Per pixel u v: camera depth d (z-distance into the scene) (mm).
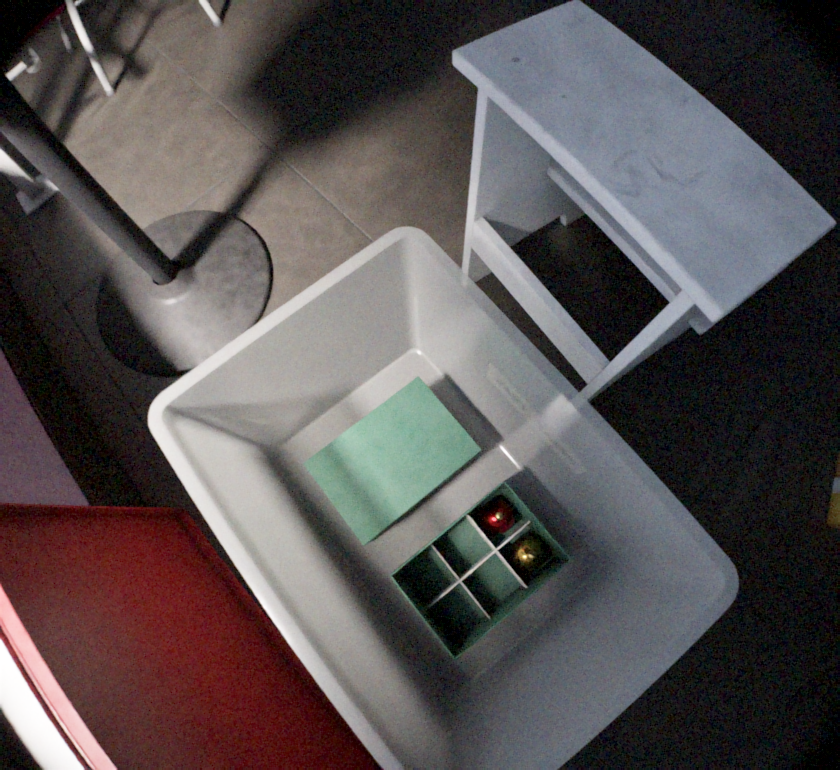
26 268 1010
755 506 816
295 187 1037
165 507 789
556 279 953
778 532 802
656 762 705
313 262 981
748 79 1113
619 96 456
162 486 860
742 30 1176
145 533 714
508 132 595
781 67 1132
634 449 853
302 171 1050
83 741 353
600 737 722
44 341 954
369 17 1200
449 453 745
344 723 737
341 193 1028
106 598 534
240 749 518
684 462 844
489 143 593
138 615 560
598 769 707
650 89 458
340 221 1008
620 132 442
